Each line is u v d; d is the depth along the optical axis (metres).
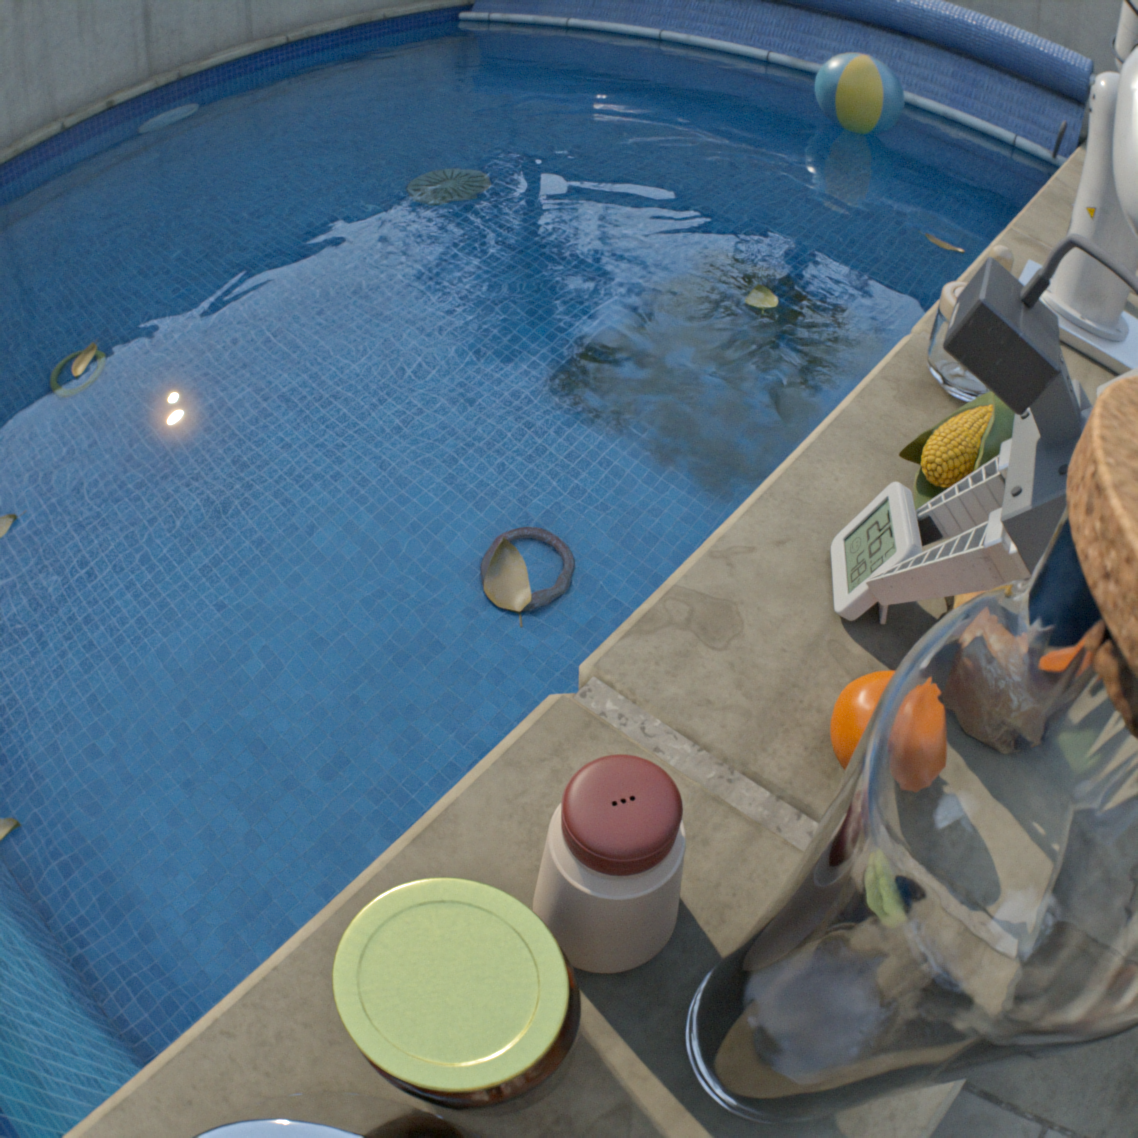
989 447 0.472
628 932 0.270
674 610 0.437
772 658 0.417
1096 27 1.680
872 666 0.415
